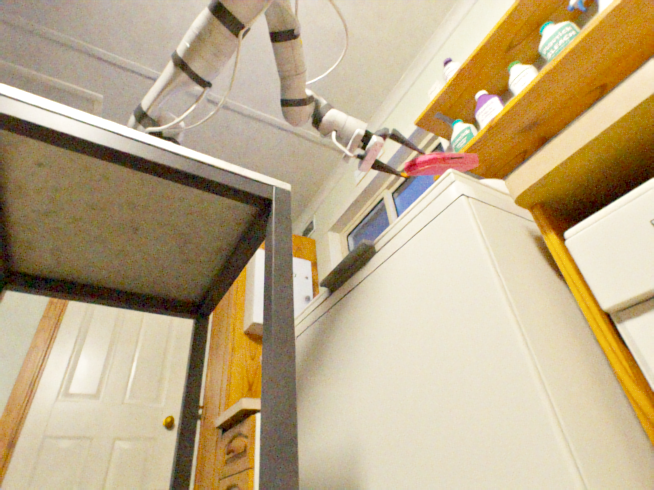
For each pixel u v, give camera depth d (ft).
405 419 1.748
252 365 6.359
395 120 6.878
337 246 8.065
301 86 2.847
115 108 6.837
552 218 1.789
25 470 5.770
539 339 1.396
